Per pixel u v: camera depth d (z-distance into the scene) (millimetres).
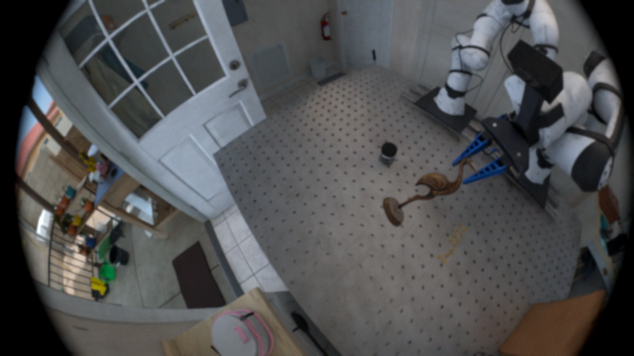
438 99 860
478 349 342
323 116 960
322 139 874
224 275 1327
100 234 1329
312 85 2569
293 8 1808
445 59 1383
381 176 738
